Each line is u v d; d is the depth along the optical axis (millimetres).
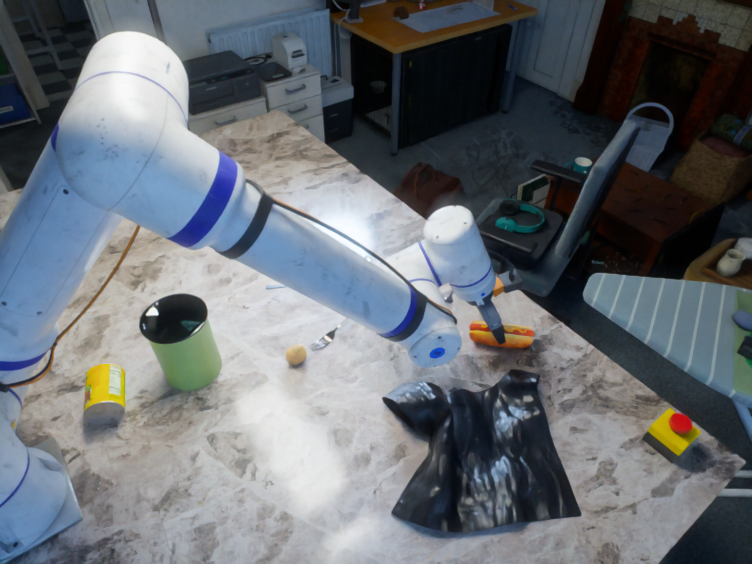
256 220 655
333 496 979
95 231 749
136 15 2834
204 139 1946
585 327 2412
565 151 3557
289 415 1103
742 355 1163
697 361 1158
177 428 1080
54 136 682
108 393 1058
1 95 3766
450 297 1353
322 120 3179
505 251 1927
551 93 4215
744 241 2104
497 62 3758
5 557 886
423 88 3340
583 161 2364
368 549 912
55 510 934
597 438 1068
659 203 2273
